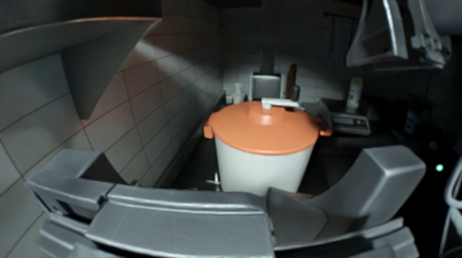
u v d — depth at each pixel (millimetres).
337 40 983
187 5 630
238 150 404
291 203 84
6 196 124
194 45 760
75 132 263
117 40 177
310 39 1038
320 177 602
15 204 137
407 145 690
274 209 116
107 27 127
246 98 1251
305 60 1121
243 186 458
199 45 818
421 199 758
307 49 1079
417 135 761
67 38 113
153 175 540
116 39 177
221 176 537
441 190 880
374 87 1047
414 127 756
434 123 947
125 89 390
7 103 132
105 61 195
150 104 500
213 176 643
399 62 128
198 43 802
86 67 207
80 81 224
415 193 753
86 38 158
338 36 967
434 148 590
